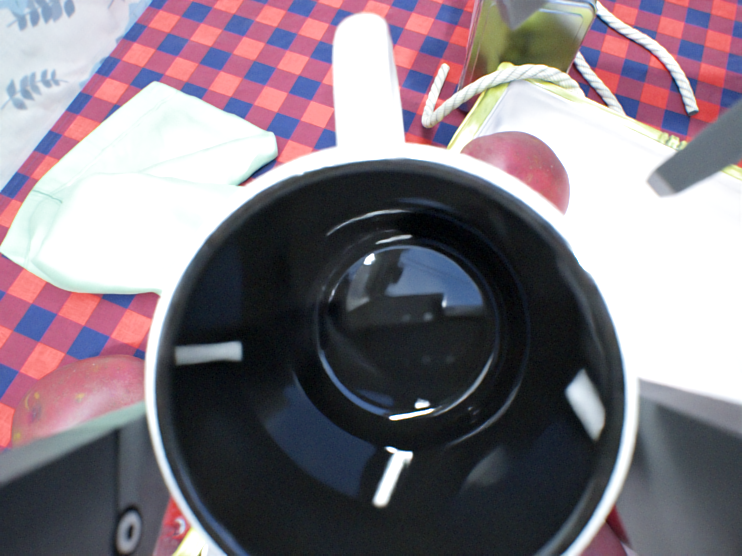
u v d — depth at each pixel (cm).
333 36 45.0
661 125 41.8
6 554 5.1
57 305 35.3
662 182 8.6
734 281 32.1
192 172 37.2
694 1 47.3
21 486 5.4
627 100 42.7
